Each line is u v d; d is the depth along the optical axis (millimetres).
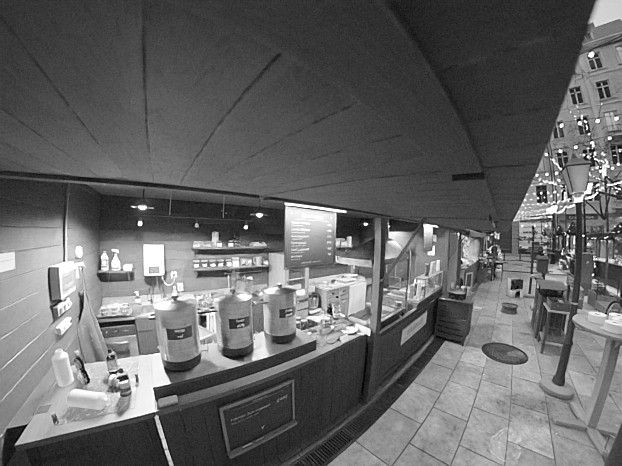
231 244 3040
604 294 2973
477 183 373
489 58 100
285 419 1270
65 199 1108
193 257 2849
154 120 219
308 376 1440
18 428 399
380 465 1141
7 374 452
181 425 827
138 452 710
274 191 835
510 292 4982
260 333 1605
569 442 876
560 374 1419
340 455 1264
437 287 3615
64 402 593
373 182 561
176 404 806
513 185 383
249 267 3246
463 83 133
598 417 866
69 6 60
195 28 98
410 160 349
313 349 1528
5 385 428
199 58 127
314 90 177
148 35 95
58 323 940
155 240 2491
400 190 633
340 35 96
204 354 1196
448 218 1505
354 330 1882
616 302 2062
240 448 1009
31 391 560
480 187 400
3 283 514
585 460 708
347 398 1779
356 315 2573
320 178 564
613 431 771
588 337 2166
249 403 1095
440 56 112
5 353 467
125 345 1760
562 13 54
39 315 748
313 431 1481
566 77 88
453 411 1581
